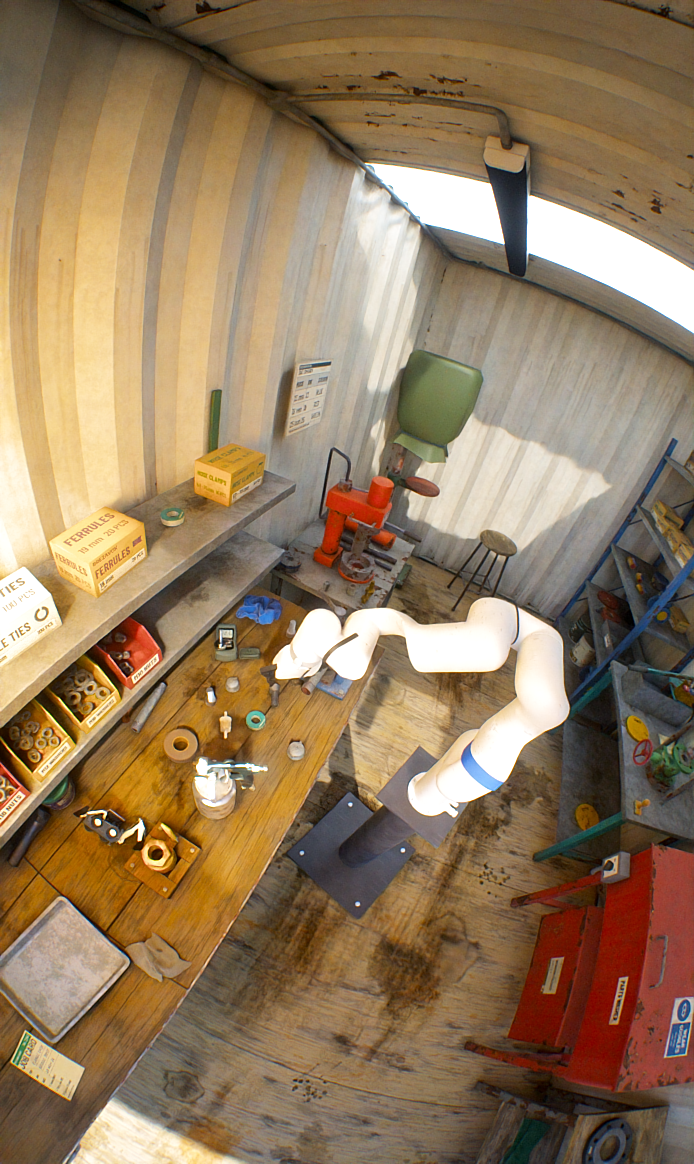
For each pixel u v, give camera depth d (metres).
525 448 2.577
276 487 1.010
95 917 0.541
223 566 1.088
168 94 0.275
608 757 1.949
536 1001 0.838
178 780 0.845
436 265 1.909
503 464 2.735
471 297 2.150
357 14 0.151
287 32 0.205
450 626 0.633
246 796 0.861
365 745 1.990
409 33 0.190
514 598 3.273
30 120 0.157
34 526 0.585
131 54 0.169
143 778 0.821
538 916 1.367
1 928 0.420
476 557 3.213
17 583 0.487
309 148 0.625
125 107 0.253
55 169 0.266
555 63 0.167
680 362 1.763
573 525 2.703
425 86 0.342
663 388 1.923
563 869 1.571
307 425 1.456
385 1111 0.586
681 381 1.812
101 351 0.557
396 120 0.514
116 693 0.684
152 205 0.442
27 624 0.469
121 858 0.662
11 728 0.561
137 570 0.669
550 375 2.246
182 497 0.882
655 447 2.128
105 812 0.685
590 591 2.670
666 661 1.993
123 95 0.231
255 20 0.161
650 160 0.292
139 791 0.794
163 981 0.483
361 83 0.367
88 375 0.569
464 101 0.359
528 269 1.641
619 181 0.434
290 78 0.347
